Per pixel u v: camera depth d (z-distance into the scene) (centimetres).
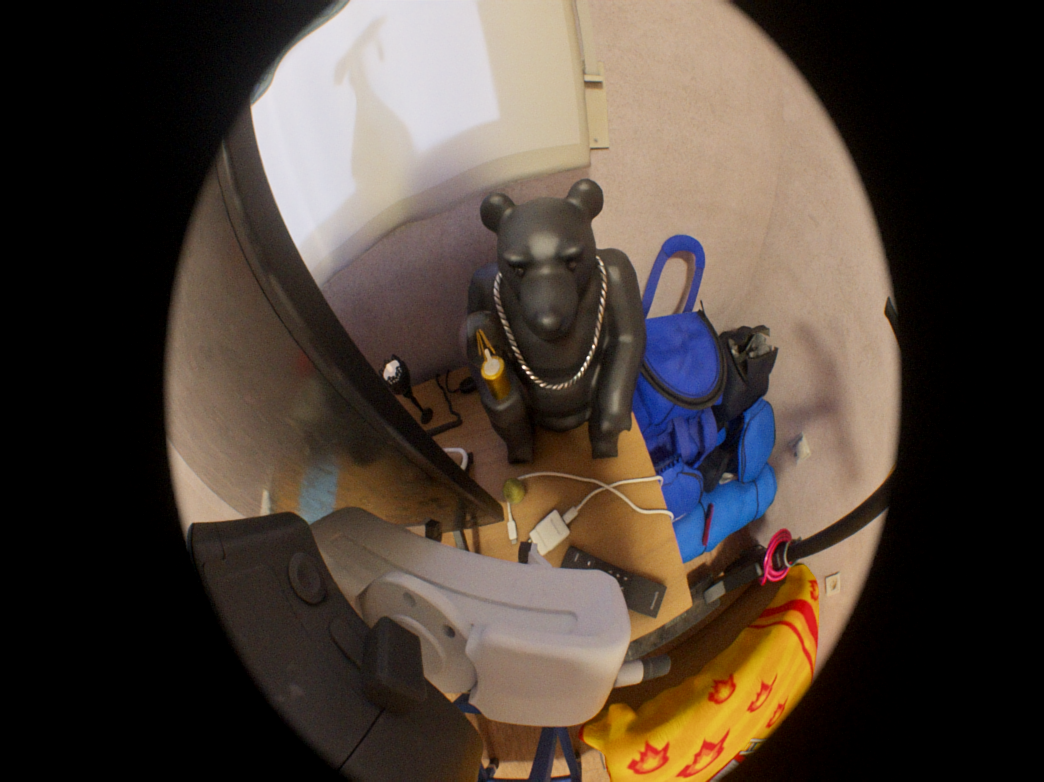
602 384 29.2
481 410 45.9
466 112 17.9
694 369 40.7
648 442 53.7
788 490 44.8
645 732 20.8
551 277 19.1
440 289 42.4
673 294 55.7
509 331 28.5
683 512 45.0
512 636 5.9
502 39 11.9
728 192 34.0
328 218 19.8
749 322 61.6
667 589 24.8
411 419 12.8
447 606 6.9
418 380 57.4
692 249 41.3
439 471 15.0
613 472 35.8
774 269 42.5
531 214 18.6
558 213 18.4
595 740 25.9
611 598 8.8
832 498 20.4
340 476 12.7
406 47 8.6
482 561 11.9
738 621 41.7
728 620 47.9
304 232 20.1
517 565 12.1
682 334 44.7
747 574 44.7
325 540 8.1
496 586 10.0
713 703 16.6
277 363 5.5
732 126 21.3
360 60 7.5
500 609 8.7
